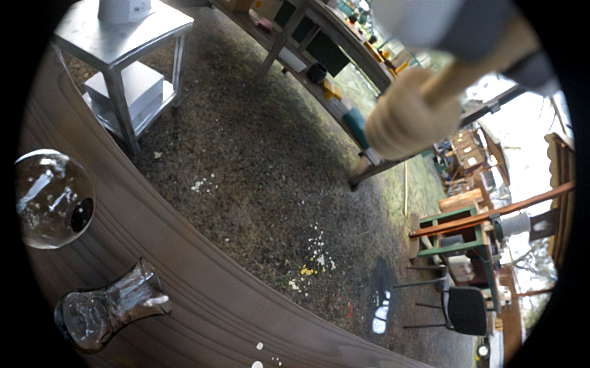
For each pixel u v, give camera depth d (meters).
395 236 1.777
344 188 1.528
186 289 0.144
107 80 0.332
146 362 0.092
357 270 1.257
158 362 0.098
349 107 1.552
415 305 1.581
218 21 1.440
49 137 0.098
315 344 0.190
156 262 0.137
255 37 1.142
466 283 2.188
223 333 0.144
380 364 0.230
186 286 0.145
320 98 1.293
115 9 0.283
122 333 0.092
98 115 0.517
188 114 0.941
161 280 0.134
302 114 1.582
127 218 0.135
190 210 0.778
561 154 0.867
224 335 0.143
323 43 1.373
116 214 0.129
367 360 0.220
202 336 0.132
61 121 0.109
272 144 1.237
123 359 0.081
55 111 0.105
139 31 0.362
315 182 1.344
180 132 0.877
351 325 1.028
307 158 1.393
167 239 0.152
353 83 2.871
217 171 0.933
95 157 0.129
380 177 2.040
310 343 0.187
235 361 0.135
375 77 0.946
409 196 2.449
